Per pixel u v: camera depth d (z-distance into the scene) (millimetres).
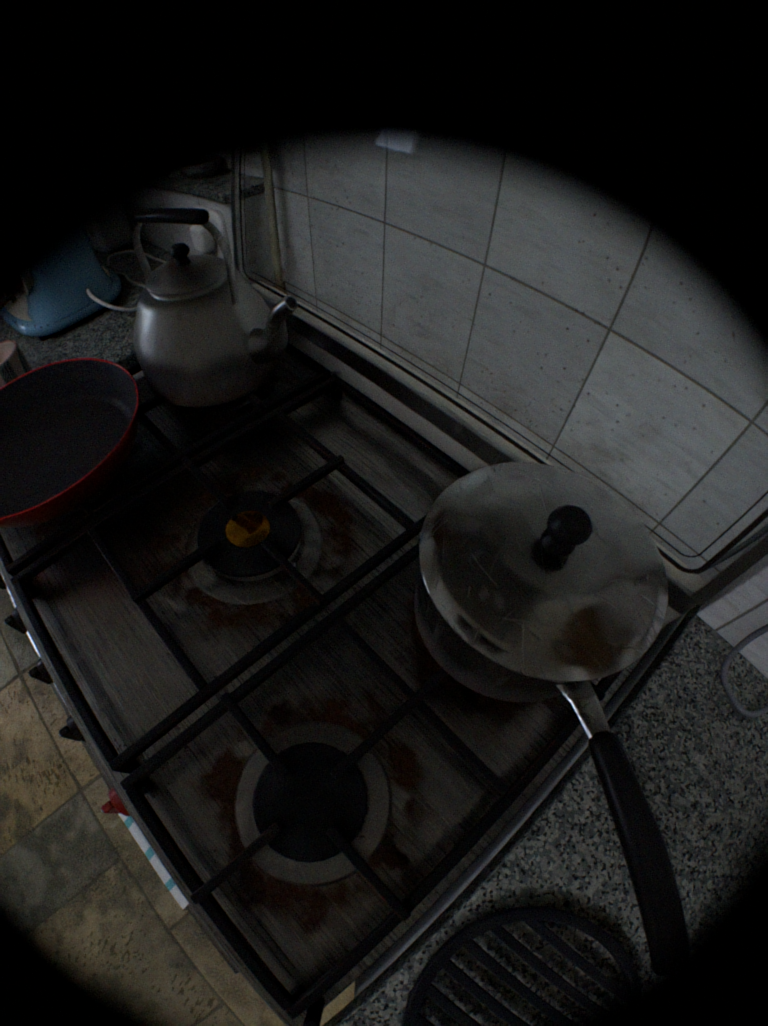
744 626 351
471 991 249
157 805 349
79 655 407
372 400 520
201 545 436
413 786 359
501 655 264
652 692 356
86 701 362
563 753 371
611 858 299
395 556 460
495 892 291
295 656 409
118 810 372
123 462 448
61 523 479
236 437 492
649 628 269
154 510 486
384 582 414
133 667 403
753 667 366
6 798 1103
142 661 406
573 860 300
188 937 975
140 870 1042
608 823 311
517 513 292
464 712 387
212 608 431
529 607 264
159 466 471
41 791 1119
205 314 423
